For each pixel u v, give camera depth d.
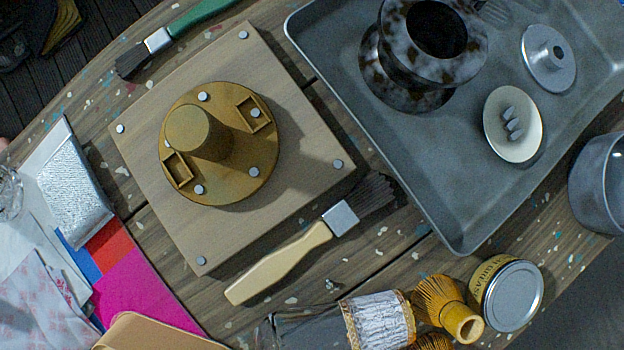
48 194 0.337
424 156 0.360
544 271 0.360
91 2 1.187
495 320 0.304
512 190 0.349
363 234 0.361
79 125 0.364
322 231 0.348
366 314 0.302
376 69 0.341
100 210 0.338
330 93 0.354
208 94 0.331
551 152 0.342
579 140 0.366
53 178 0.337
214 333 0.356
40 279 0.337
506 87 0.345
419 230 0.361
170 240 0.360
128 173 0.362
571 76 0.357
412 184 0.359
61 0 1.058
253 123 0.330
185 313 0.354
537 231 0.361
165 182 0.344
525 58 0.358
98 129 0.364
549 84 0.356
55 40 1.127
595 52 0.367
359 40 0.364
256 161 0.329
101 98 0.365
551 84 0.356
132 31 0.368
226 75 0.348
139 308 0.354
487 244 0.361
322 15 0.358
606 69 0.366
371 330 0.293
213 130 0.254
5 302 0.335
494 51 0.365
